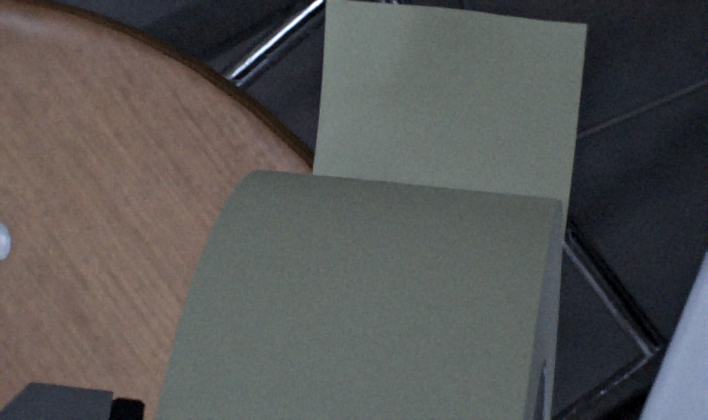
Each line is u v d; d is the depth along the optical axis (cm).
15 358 63.6
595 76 108.6
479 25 14.9
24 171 62.2
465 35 14.9
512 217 11.9
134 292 61.6
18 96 61.7
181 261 60.8
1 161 62.4
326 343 10.9
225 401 10.7
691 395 26.7
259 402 10.7
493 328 11.0
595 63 108.5
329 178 12.7
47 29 60.9
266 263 11.4
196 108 59.6
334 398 10.7
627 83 108.1
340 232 11.7
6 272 63.1
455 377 10.7
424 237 11.6
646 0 107.0
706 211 107.8
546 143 14.9
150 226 61.0
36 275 62.8
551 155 14.9
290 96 115.0
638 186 108.9
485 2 110.0
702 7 106.0
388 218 11.8
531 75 14.9
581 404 78.5
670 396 26.8
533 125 14.9
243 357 10.9
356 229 11.7
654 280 109.5
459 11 14.9
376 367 10.8
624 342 110.6
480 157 15.0
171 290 61.2
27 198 62.3
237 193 12.1
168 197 60.6
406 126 15.1
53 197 62.0
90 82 60.7
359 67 15.1
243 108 59.2
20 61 61.4
